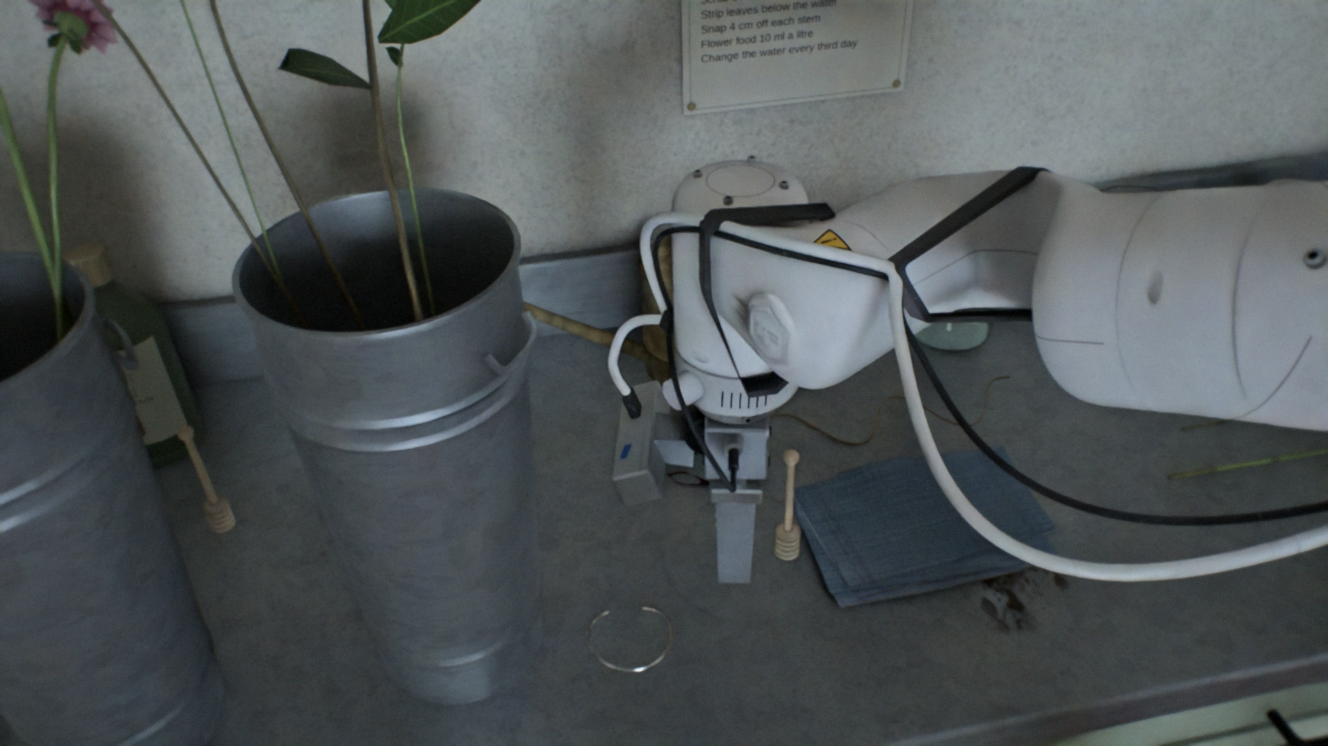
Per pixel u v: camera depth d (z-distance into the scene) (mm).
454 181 1027
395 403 584
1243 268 351
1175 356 374
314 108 958
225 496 952
